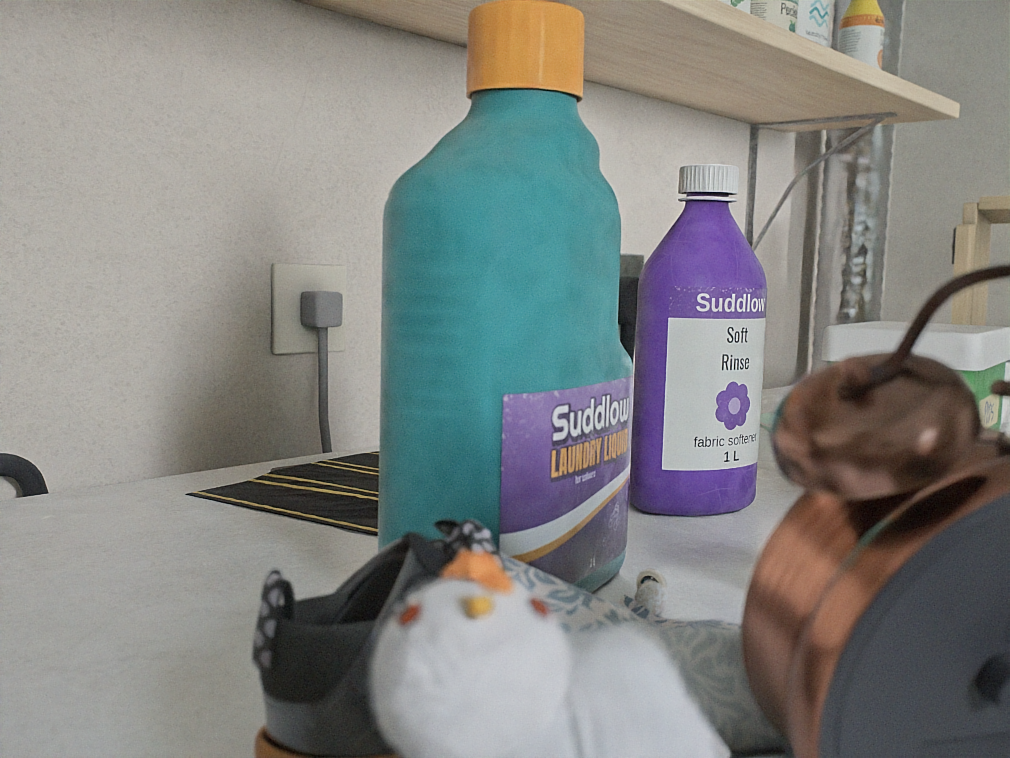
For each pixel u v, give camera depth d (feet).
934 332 2.842
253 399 2.992
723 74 3.851
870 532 0.803
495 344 1.406
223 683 1.271
